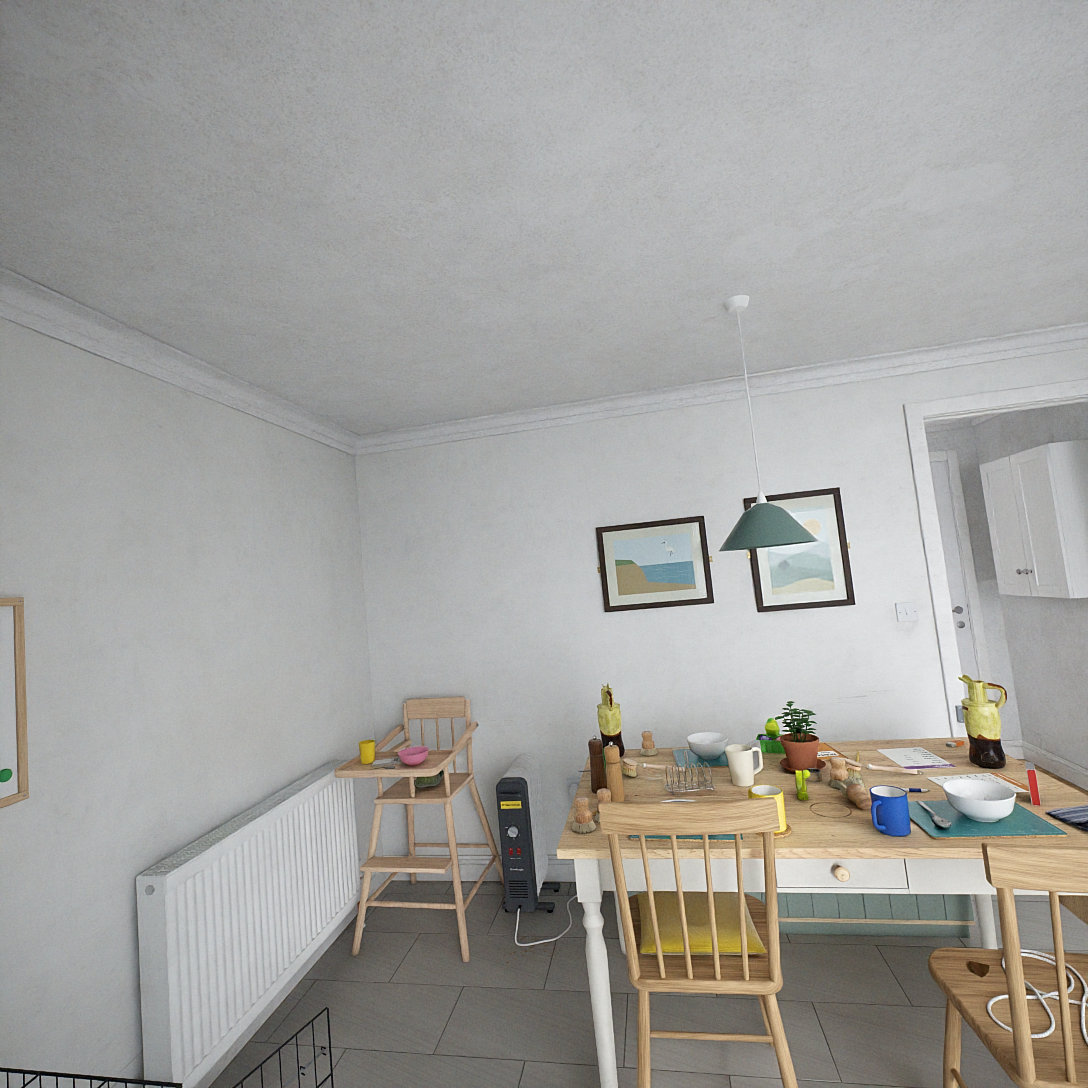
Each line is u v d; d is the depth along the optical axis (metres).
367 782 2.886
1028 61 1.054
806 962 2.052
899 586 2.551
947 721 2.484
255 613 2.214
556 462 2.894
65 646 1.492
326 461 2.835
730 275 1.731
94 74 0.908
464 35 0.902
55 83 0.917
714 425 2.750
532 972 2.137
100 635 1.589
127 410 1.752
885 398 2.606
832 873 1.411
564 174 1.232
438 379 2.349
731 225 1.476
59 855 1.422
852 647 2.575
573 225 1.413
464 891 2.757
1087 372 2.453
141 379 1.814
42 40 0.848
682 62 0.987
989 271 1.864
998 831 1.365
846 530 2.607
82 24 0.831
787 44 0.972
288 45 0.891
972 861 1.355
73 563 1.536
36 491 1.463
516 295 1.728
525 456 2.929
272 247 1.386
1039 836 1.332
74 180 1.120
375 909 2.674
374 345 1.977
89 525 1.592
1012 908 1.029
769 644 2.645
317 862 2.220
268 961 1.908
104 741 1.567
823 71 1.033
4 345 1.425
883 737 2.530
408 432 3.015
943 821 1.431
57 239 1.285
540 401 2.761
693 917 1.571
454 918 2.539
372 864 2.370
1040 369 2.489
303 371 2.139
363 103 1.008
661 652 2.740
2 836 1.307
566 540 2.862
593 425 2.867
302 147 1.092
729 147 1.199
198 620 1.934
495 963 2.209
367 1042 1.876
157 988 1.547
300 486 2.596
